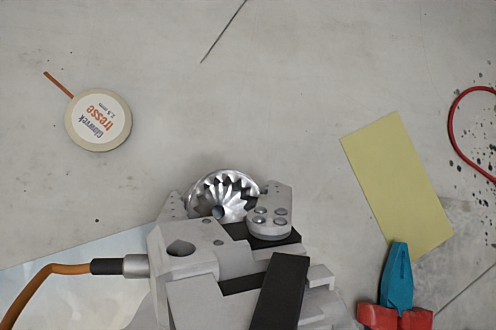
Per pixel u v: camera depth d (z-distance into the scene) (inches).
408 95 13.66
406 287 12.04
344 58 13.16
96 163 10.67
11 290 9.74
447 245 13.31
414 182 13.25
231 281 6.31
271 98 12.28
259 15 12.53
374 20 13.68
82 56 10.92
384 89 13.43
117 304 10.33
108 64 11.08
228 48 12.11
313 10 13.08
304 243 11.96
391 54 13.69
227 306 5.62
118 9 11.36
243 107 11.99
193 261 6.38
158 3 11.70
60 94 10.65
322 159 12.48
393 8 13.96
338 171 12.57
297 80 12.59
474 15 14.92
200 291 5.93
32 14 10.71
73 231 10.30
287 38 12.69
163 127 11.27
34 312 9.81
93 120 10.40
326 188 12.39
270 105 12.24
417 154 13.42
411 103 13.65
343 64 13.12
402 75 13.70
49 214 10.20
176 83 11.53
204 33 11.96
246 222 7.61
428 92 13.90
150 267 7.10
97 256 10.35
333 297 5.75
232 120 11.85
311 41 12.91
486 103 14.54
